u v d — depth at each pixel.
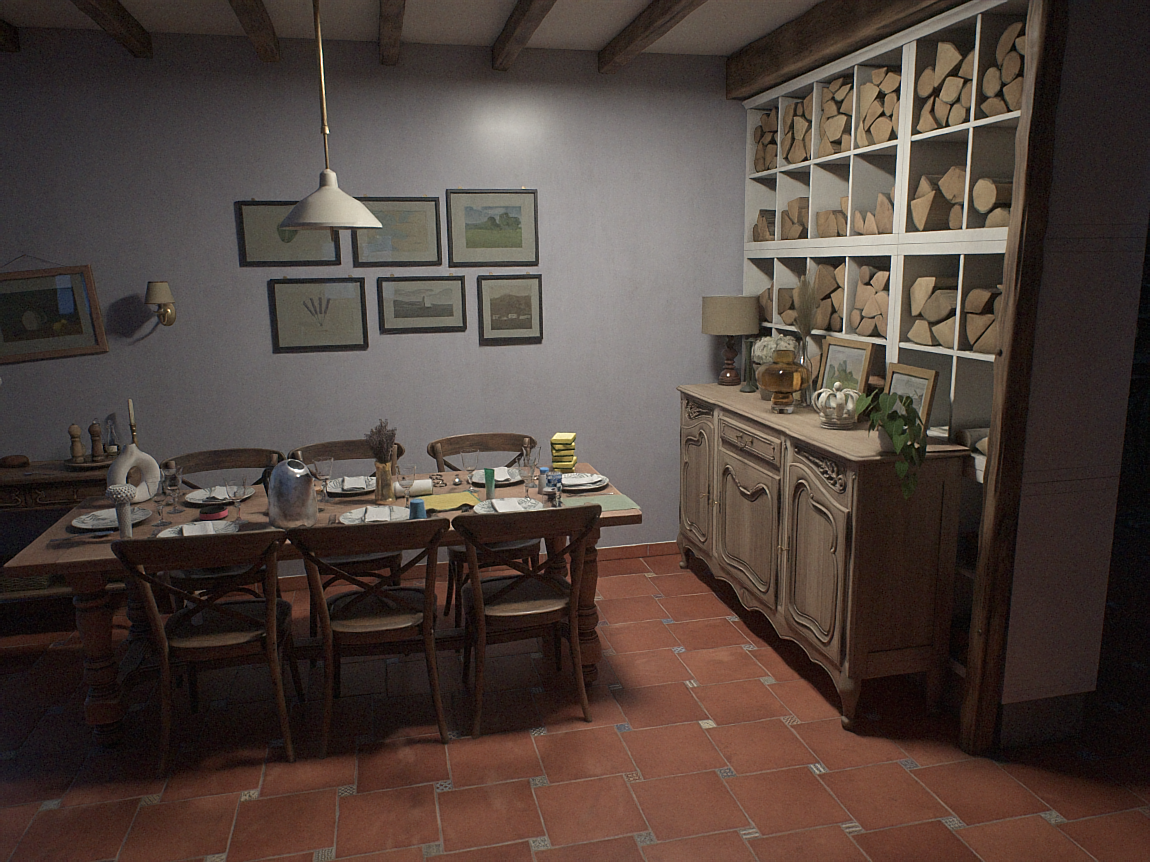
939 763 2.996
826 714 3.329
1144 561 4.931
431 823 2.715
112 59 4.021
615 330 4.826
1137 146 2.710
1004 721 3.042
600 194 4.663
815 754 3.062
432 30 4.080
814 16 3.748
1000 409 2.772
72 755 3.126
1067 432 2.855
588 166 4.620
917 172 3.354
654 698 3.470
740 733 3.205
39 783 2.959
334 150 4.315
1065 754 3.042
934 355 3.525
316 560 2.871
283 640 3.131
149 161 4.136
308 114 4.257
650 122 4.651
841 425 3.436
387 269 4.482
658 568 4.936
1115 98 2.660
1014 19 2.942
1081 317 2.783
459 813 2.764
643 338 4.873
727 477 4.153
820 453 3.266
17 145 3.999
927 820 2.697
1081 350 2.807
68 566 2.884
